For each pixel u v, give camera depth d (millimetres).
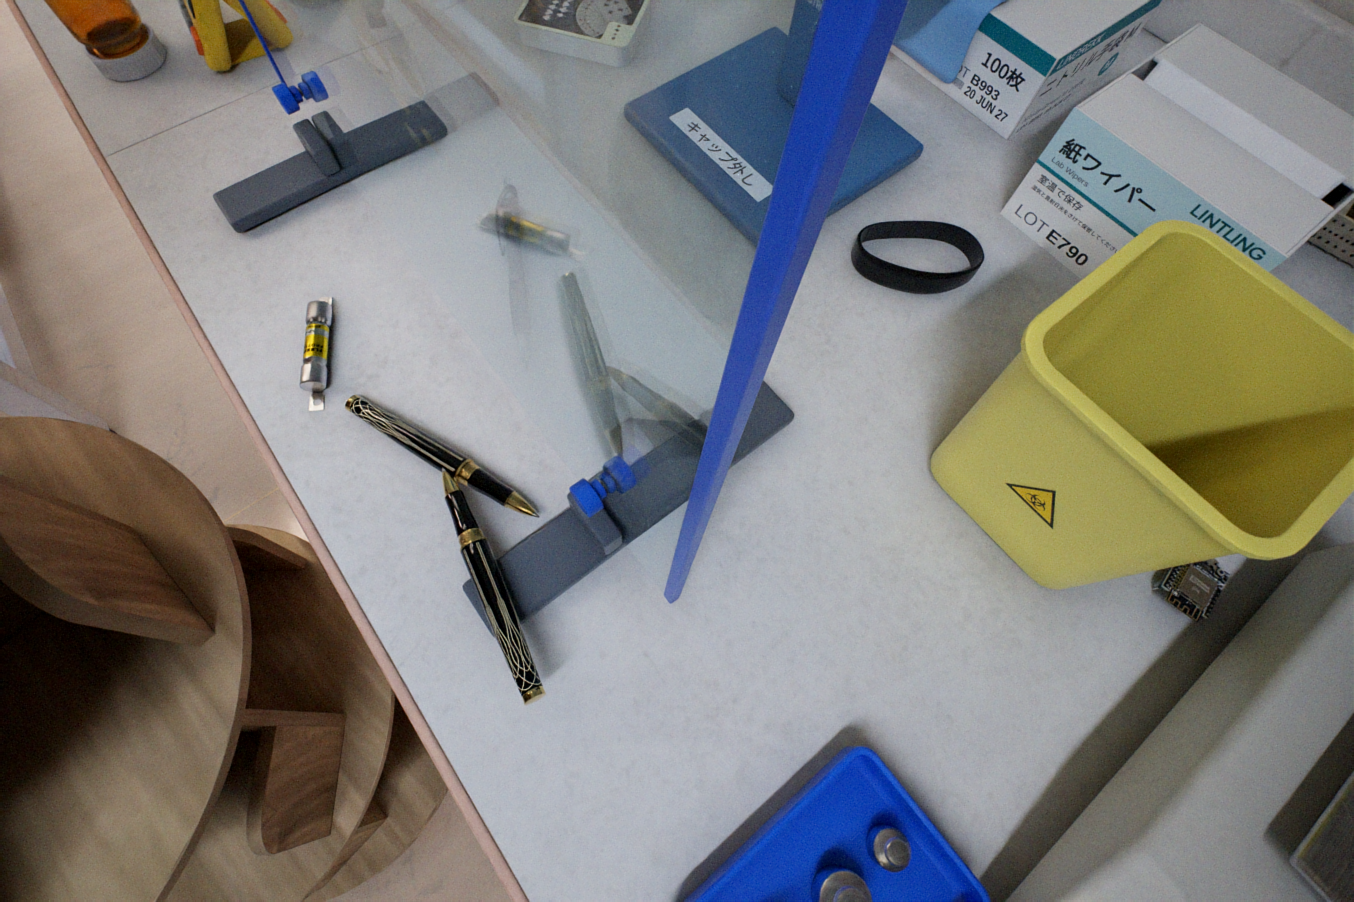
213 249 422
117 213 1493
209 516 517
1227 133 365
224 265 417
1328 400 272
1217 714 280
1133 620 338
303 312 404
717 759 307
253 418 375
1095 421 241
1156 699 322
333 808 708
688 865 290
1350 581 294
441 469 353
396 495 357
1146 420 343
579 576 330
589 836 293
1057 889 258
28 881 417
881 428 380
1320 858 233
